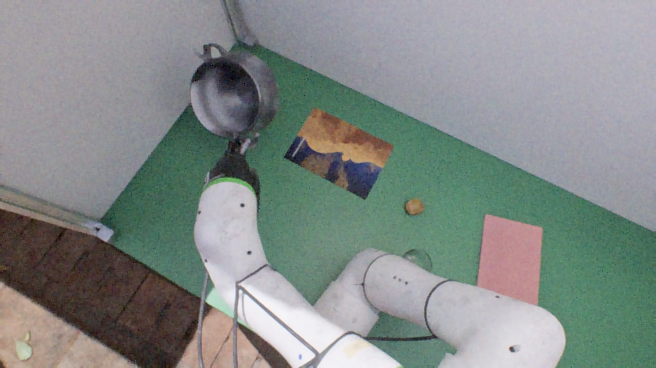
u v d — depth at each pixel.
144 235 1.092
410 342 1.003
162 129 1.171
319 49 1.156
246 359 1.658
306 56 1.227
